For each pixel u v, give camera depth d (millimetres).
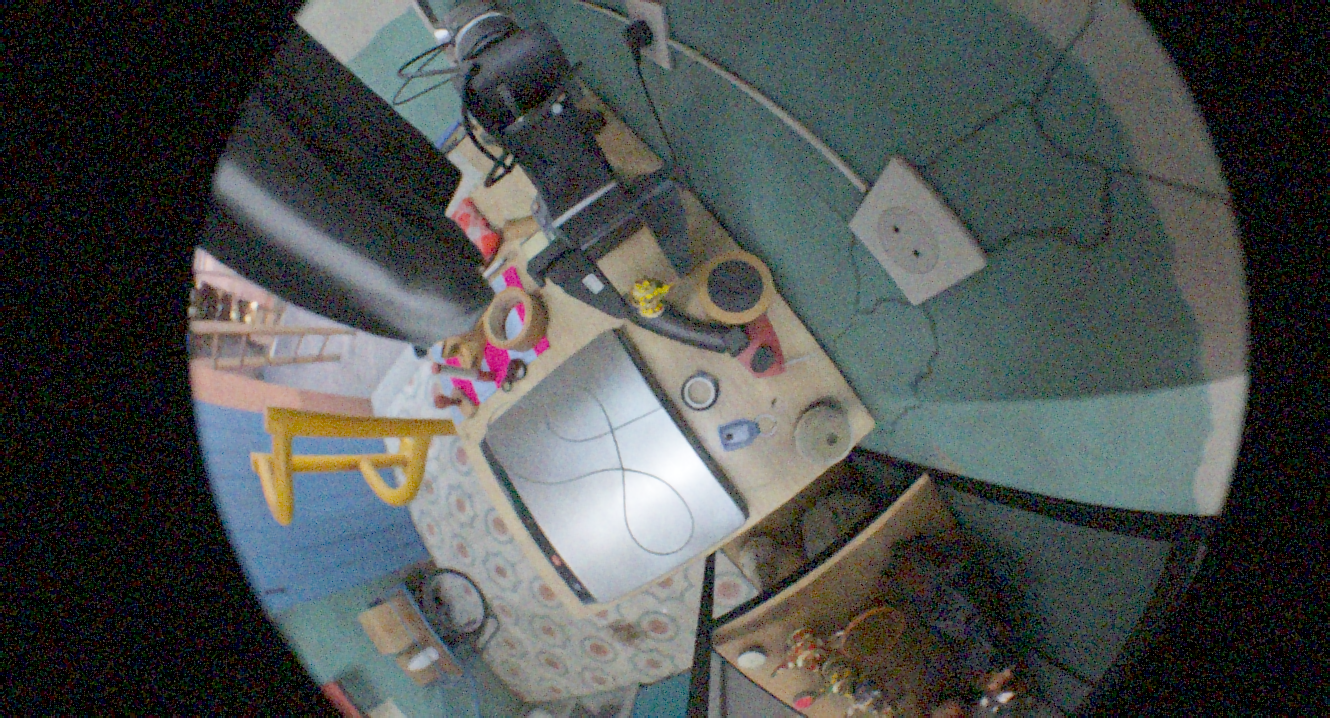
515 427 376
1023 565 206
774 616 317
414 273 77
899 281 213
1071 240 80
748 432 423
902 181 153
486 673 821
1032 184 86
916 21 78
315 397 752
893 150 151
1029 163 82
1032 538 182
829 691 243
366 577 531
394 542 850
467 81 104
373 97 56
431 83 432
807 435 363
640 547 342
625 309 283
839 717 254
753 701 630
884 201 177
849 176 190
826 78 150
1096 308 79
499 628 947
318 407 753
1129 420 67
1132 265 51
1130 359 63
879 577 324
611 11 254
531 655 944
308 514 387
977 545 309
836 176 212
